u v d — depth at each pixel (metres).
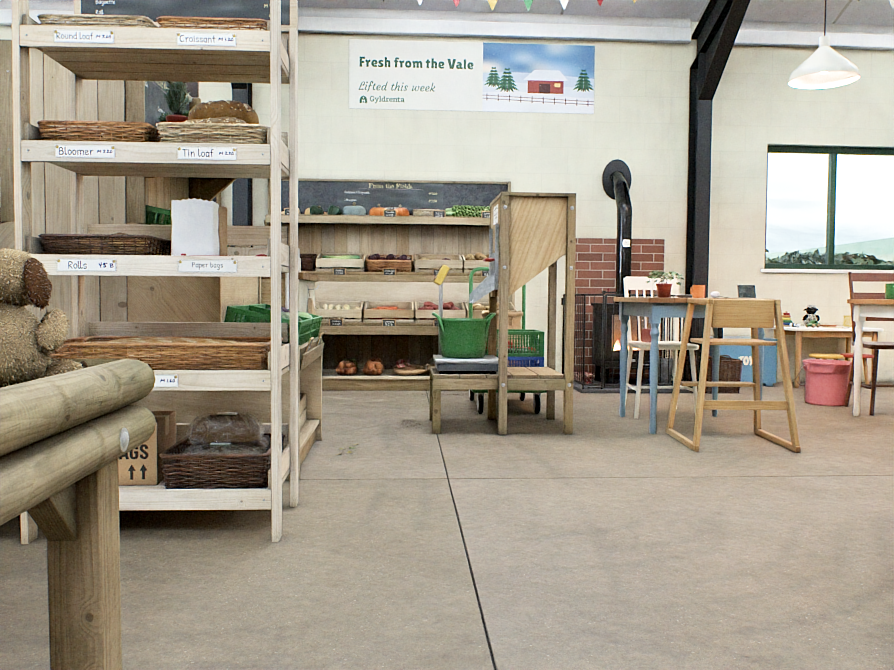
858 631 1.741
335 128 6.562
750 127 6.774
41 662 1.564
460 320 4.230
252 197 6.543
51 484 0.821
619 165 6.713
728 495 2.935
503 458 3.573
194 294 3.056
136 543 2.316
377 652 1.625
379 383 6.046
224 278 3.174
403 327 5.992
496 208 4.355
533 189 6.687
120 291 3.034
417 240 6.633
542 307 6.742
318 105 6.544
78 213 2.647
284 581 2.023
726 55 6.189
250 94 6.492
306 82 6.529
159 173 2.624
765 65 6.755
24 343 0.951
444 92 6.596
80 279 2.667
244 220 6.348
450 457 3.586
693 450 3.770
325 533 2.432
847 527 2.533
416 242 6.633
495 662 1.587
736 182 6.791
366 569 2.117
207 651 1.622
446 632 1.725
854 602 1.908
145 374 1.126
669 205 6.765
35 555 2.200
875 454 3.721
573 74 6.654
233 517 2.596
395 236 6.620
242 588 1.972
